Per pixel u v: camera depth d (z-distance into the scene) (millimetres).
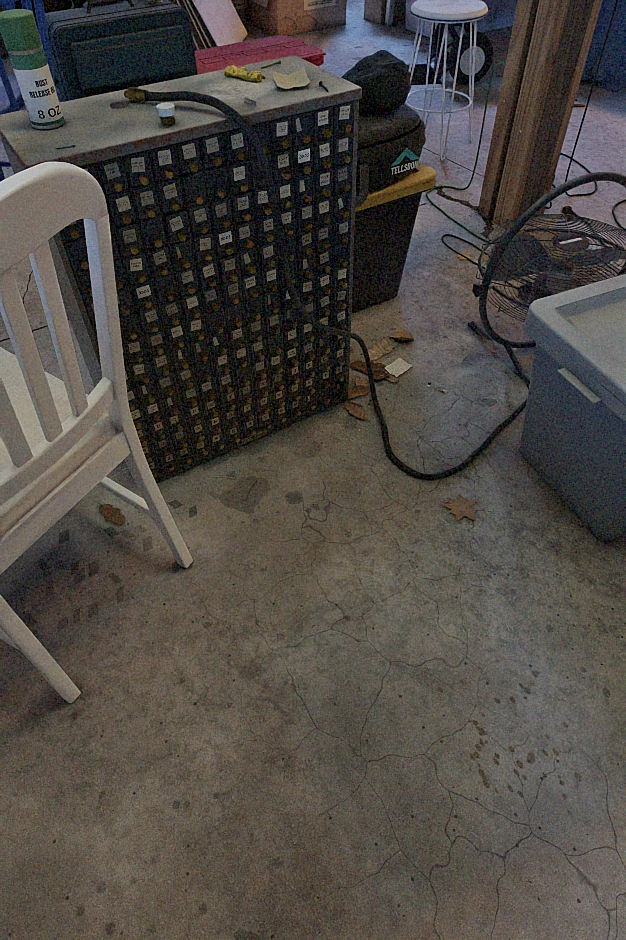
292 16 4207
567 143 2952
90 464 1040
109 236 821
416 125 1694
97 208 777
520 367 1809
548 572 1375
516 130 2175
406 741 1140
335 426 1695
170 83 1195
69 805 1078
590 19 1977
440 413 1722
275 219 1119
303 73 1183
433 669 1230
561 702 1182
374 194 1708
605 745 1129
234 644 1273
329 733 1152
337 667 1237
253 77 1177
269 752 1131
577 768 1104
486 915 964
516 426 1683
